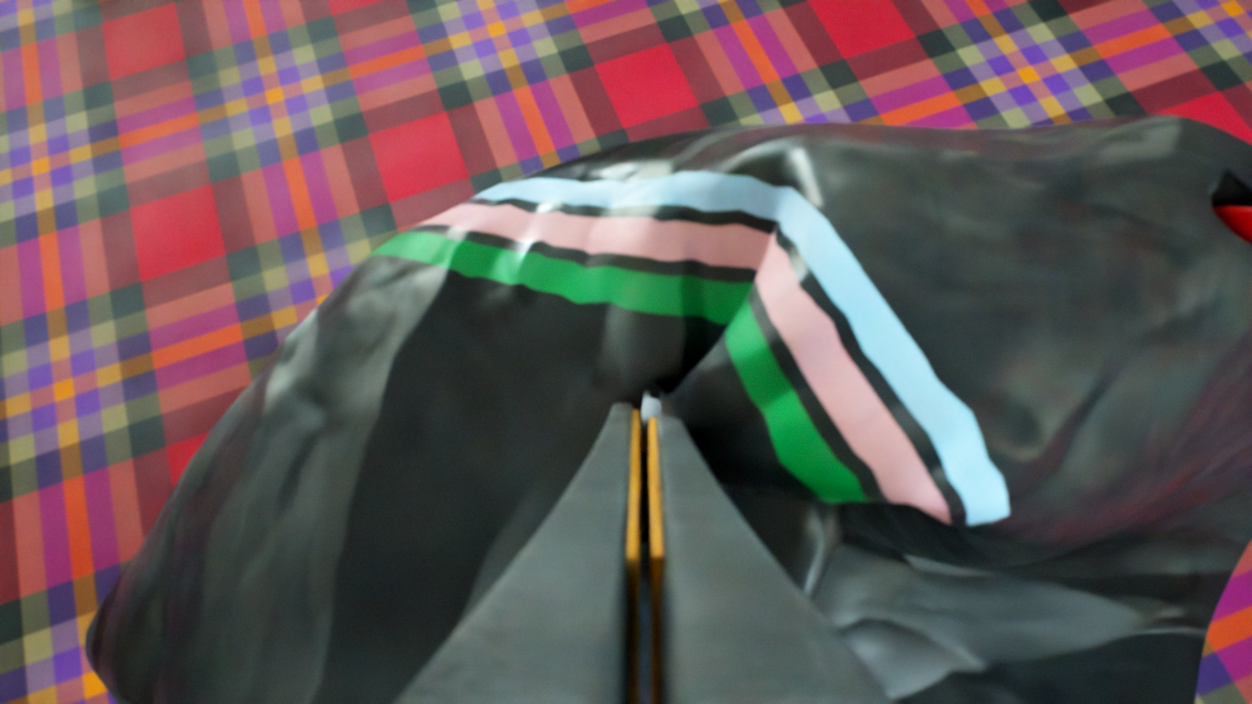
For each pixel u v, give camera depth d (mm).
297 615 171
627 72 289
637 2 302
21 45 305
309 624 171
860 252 136
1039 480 131
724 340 143
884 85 283
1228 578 199
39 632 221
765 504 160
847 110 280
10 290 264
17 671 218
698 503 112
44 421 245
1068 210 148
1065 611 207
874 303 133
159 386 249
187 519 183
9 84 298
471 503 173
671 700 76
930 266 137
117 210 274
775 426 133
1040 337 135
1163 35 287
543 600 88
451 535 172
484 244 181
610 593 90
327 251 265
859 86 283
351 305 185
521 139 280
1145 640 205
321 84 292
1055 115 276
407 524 173
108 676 191
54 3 313
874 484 127
